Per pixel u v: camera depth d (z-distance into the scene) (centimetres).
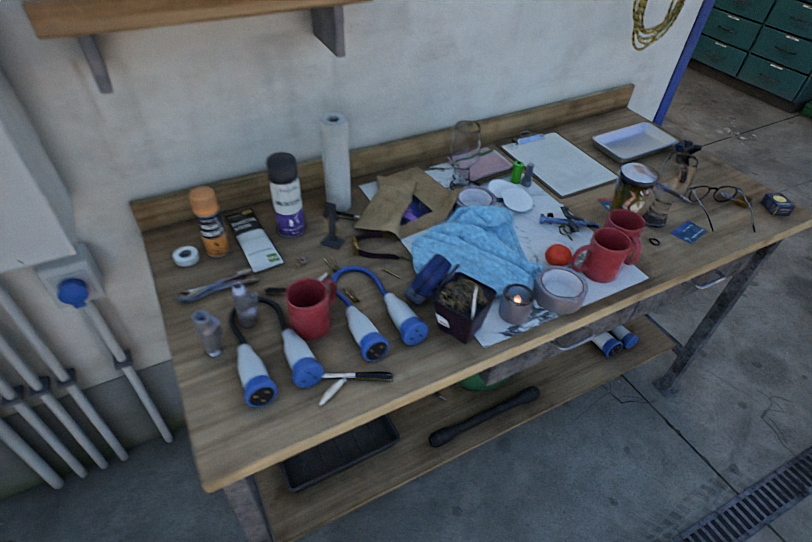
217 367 95.8
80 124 103.8
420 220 129.1
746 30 373.4
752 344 214.8
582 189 141.5
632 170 120.7
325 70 120.5
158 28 99.5
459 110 147.1
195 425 87.3
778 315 227.2
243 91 114.6
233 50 108.2
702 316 225.1
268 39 110.1
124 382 153.3
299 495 140.8
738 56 383.1
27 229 92.0
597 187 142.8
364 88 128.3
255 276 113.4
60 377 136.3
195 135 115.9
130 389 156.3
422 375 96.0
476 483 168.3
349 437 153.2
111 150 109.7
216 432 86.5
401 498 164.0
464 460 173.8
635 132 165.0
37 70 95.0
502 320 106.2
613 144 160.2
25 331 122.9
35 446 153.2
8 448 148.9
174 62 104.5
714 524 162.0
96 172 111.2
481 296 96.6
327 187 126.8
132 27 82.7
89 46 84.2
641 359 178.2
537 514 162.0
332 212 115.8
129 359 143.6
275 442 85.5
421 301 106.0
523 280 112.6
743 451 180.1
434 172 145.5
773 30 358.6
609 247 117.3
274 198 116.0
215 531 155.4
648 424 186.2
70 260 115.1
